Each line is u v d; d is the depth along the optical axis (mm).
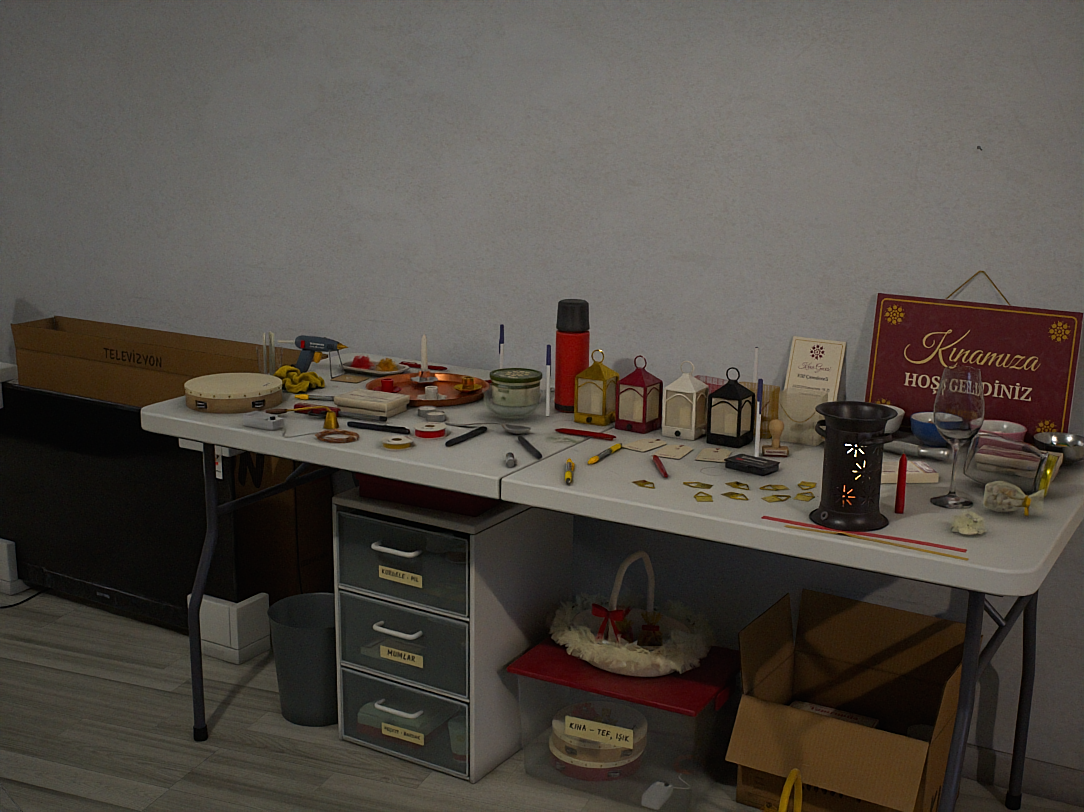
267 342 3617
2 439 3701
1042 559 2011
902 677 2798
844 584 2925
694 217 2932
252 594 3593
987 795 2790
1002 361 2630
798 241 2826
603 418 2733
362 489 2854
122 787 2771
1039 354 2595
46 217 3957
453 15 3133
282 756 2914
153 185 3715
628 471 2428
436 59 3179
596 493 2298
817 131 2759
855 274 2778
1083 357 2584
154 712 3102
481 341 3273
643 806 2738
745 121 2831
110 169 3786
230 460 3278
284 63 3406
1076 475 2442
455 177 3217
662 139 2933
